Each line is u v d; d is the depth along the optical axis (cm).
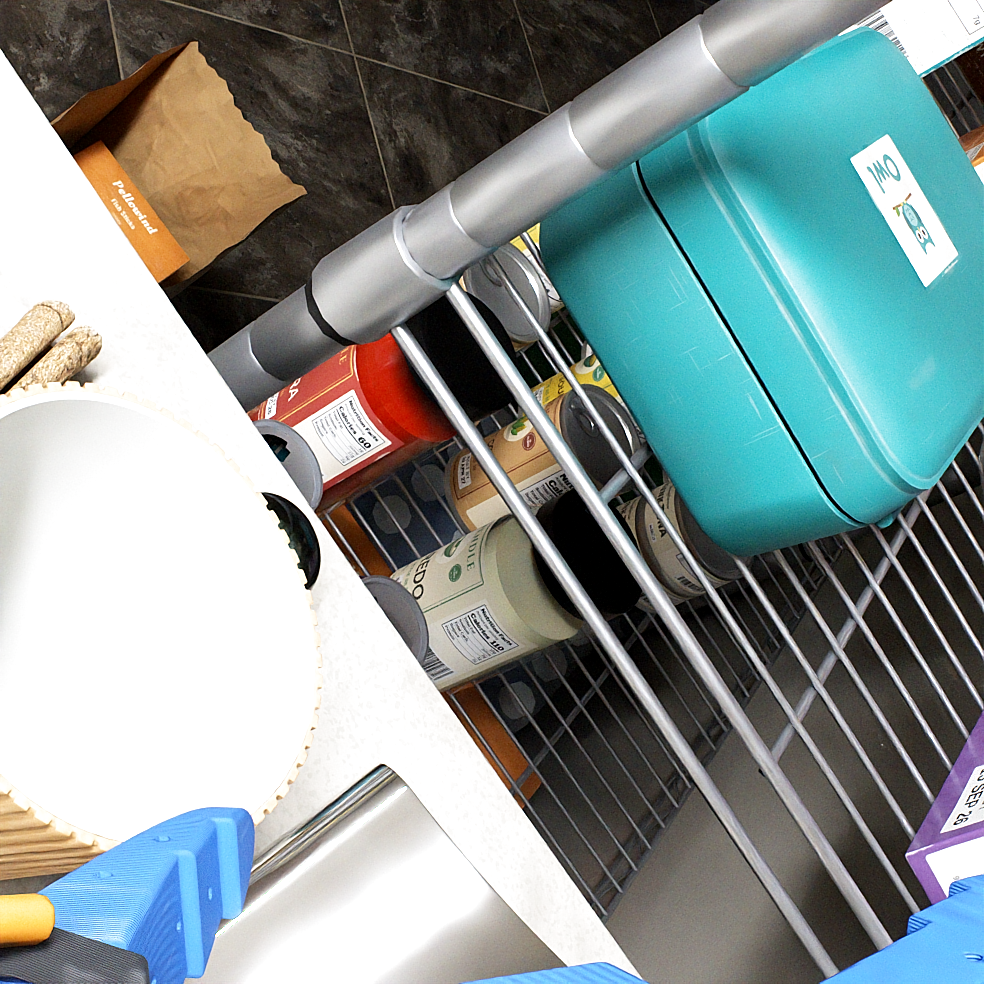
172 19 201.8
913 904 58.9
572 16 273.4
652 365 55.8
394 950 43.4
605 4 283.5
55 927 13.4
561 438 54.3
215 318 187.6
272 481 54.4
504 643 96.6
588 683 173.4
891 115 63.2
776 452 54.4
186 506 38.6
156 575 39.9
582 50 271.1
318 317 55.0
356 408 94.6
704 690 149.1
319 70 218.8
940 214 62.7
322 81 218.4
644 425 57.1
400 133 226.1
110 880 15.1
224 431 53.7
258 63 210.4
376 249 52.8
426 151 228.8
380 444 95.3
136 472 38.2
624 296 55.3
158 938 15.0
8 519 39.3
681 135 52.6
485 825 55.2
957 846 58.3
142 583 40.1
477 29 250.7
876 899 95.7
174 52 151.2
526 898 55.2
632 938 111.5
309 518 55.0
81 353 48.1
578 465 54.4
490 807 55.7
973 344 60.0
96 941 13.5
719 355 54.1
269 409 99.8
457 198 51.0
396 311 53.8
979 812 59.1
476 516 112.7
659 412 56.5
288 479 55.0
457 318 94.5
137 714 40.5
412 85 232.6
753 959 98.4
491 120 243.4
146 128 157.1
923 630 129.4
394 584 88.6
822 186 55.7
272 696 37.6
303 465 87.5
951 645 123.1
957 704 113.1
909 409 53.8
